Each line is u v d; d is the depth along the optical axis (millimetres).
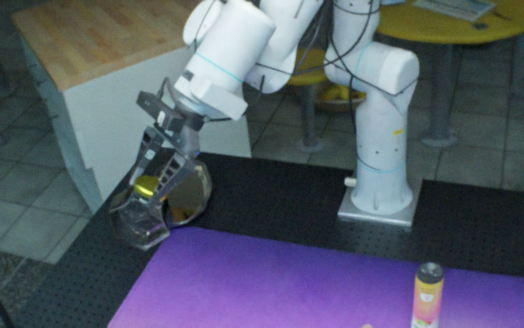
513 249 1532
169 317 1490
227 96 1129
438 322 1386
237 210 1773
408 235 1619
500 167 2956
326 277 1538
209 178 1859
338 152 3193
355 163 3108
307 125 3173
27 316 1533
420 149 3138
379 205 1668
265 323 1446
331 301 1476
